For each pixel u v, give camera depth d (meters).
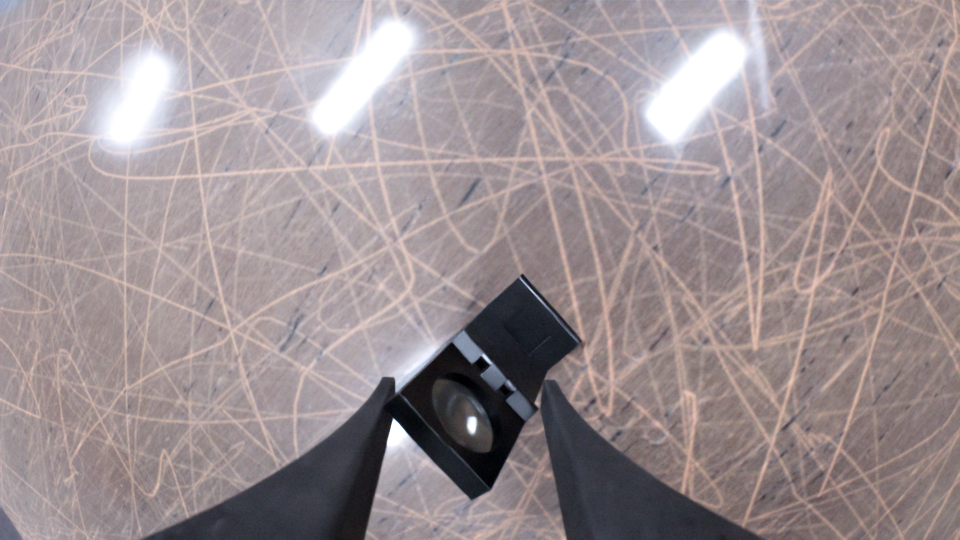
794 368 0.150
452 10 0.161
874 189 0.138
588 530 0.072
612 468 0.085
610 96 0.154
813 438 0.150
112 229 0.201
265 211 0.182
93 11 0.195
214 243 0.188
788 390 0.151
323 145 0.175
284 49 0.175
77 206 0.205
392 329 0.176
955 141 0.127
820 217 0.144
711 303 0.154
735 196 0.150
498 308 0.164
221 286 0.190
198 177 0.187
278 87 0.177
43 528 0.251
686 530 0.066
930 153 0.131
